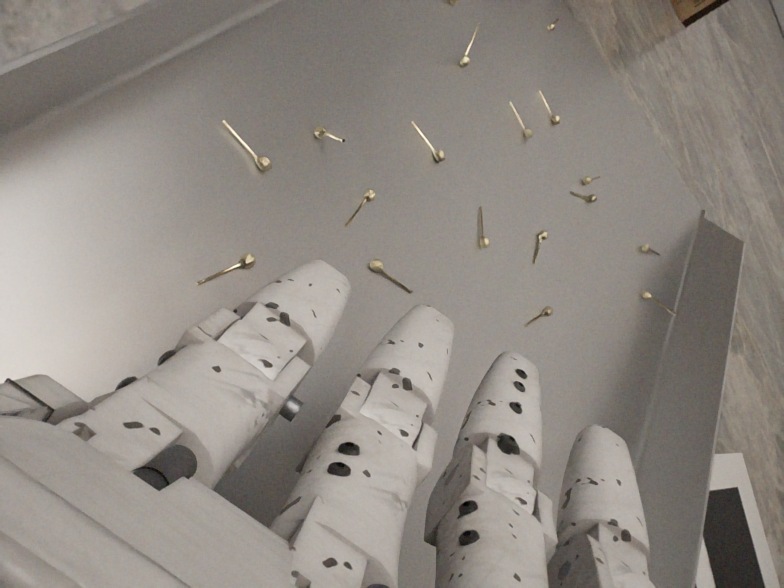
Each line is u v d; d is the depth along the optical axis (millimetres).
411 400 98
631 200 259
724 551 219
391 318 154
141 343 113
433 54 201
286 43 161
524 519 86
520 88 230
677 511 177
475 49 219
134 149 125
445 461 150
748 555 229
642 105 302
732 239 266
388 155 172
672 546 169
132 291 115
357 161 164
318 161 155
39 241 108
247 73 149
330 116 163
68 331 106
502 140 211
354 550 59
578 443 122
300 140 153
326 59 169
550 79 247
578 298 210
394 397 97
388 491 72
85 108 121
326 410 133
